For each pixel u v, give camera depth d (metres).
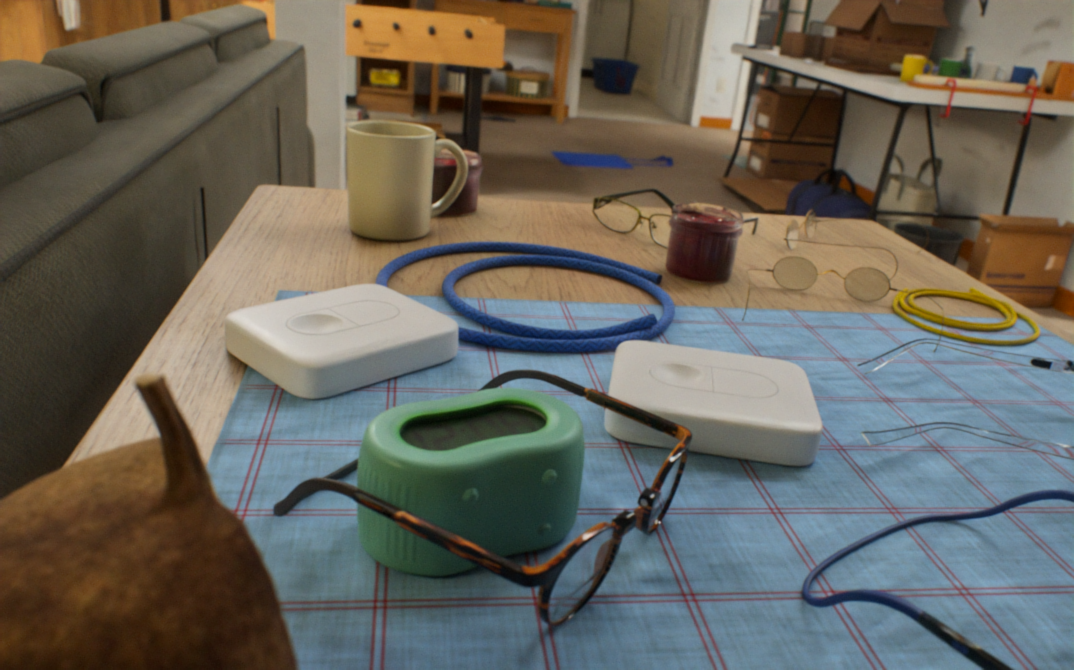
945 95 3.126
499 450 0.363
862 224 1.043
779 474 0.474
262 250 0.741
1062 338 0.730
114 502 0.223
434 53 3.823
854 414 0.553
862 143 4.851
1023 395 0.607
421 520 0.334
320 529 0.390
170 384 0.504
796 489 0.461
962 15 4.001
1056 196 3.388
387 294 0.601
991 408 0.582
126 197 0.744
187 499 0.222
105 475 0.233
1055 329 0.750
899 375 0.619
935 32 4.001
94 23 5.503
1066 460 0.522
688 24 6.978
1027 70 3.380
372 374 0.521
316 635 0.329
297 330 0.529
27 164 0.701
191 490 0.222
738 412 0.484
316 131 2.580
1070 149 3.324
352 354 0.508
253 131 1.301
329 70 2.518
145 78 1.037
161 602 0.196
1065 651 0.362
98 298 0.657
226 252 0.727
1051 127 3.425
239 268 0.695
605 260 0.784
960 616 0.377
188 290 0.641
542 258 0.772
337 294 0.592
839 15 4.191
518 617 0.349
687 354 0.554
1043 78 3.247
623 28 9.277
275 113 1.492
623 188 4.584
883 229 1.030
